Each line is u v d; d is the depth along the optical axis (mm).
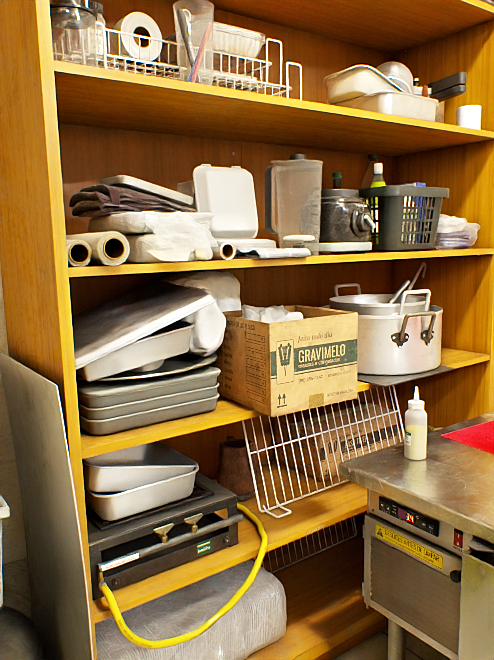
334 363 1474
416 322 1739
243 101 1349
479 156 2002
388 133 1801
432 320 1729
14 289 1398
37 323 1263
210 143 1809
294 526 1621
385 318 1723
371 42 2102
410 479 1414
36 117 1111
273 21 1879
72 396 1164
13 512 1589
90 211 1381
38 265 1208
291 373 1402
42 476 1326
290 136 1812
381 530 1538
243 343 1458
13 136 1258
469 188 2047
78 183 1580
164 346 1342
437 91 1912
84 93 1242
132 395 1297
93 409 1251
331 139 1883
